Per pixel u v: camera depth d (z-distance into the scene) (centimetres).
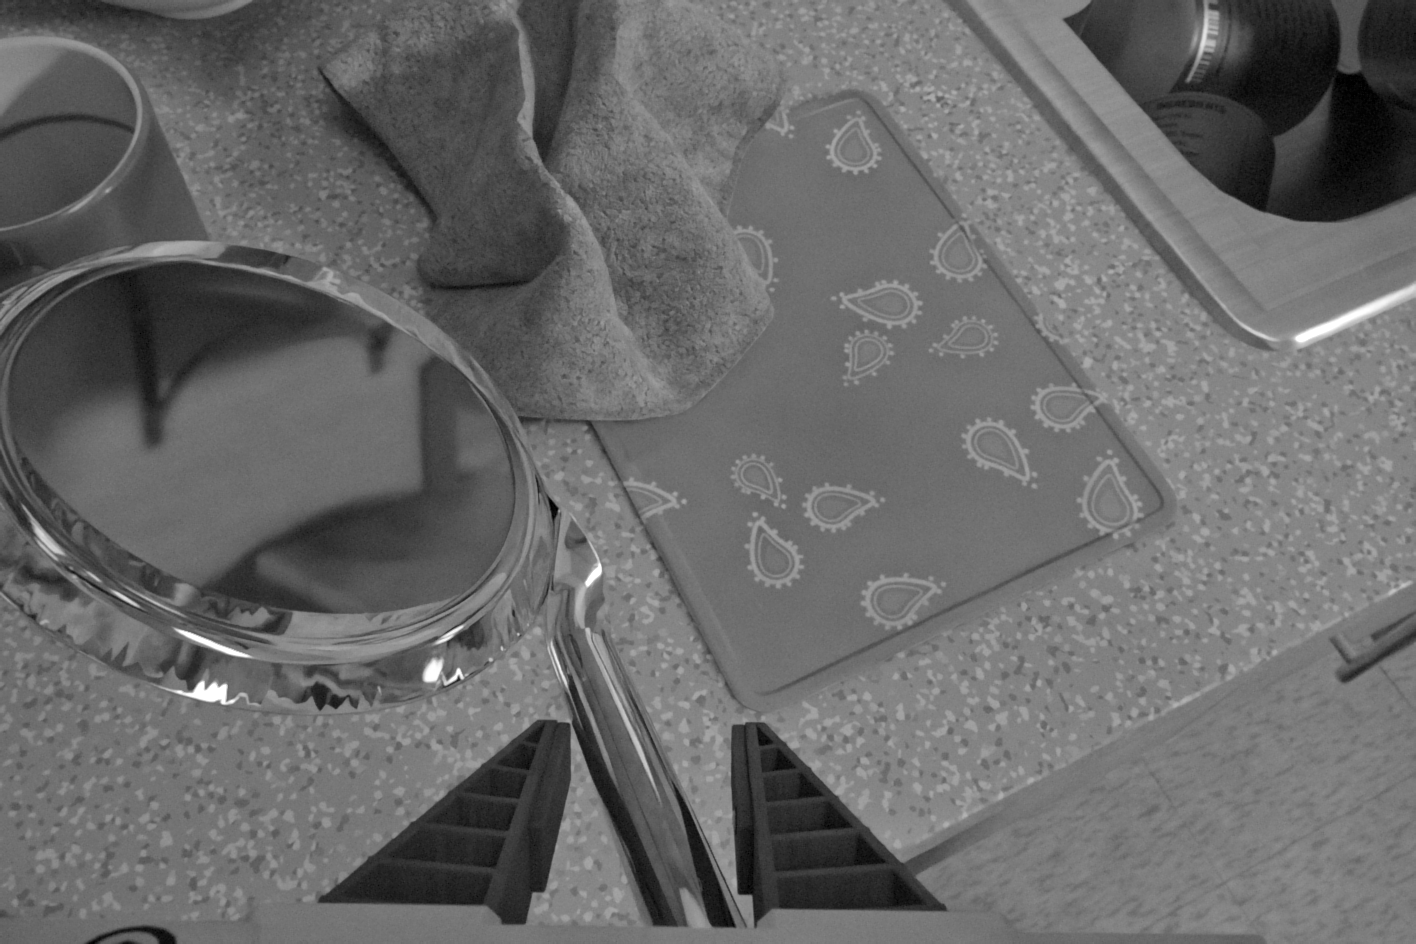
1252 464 42.3
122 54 49.8
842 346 43.9
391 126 46.1
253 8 51.3
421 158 46.0
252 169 47.1
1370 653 76.2
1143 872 124.3
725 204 46.3
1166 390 43.6
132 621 22.6
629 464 41.3
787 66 50.8
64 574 21.9
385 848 14.1
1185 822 126.8
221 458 20.4
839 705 37.6
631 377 40.3
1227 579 40.1
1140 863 124.7
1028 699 37.9
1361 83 75.4
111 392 19.5
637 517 40.5
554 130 46.5
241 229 45.7
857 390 43.0
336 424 19.9
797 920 12.1
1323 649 108.2
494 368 40.9
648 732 17.5
